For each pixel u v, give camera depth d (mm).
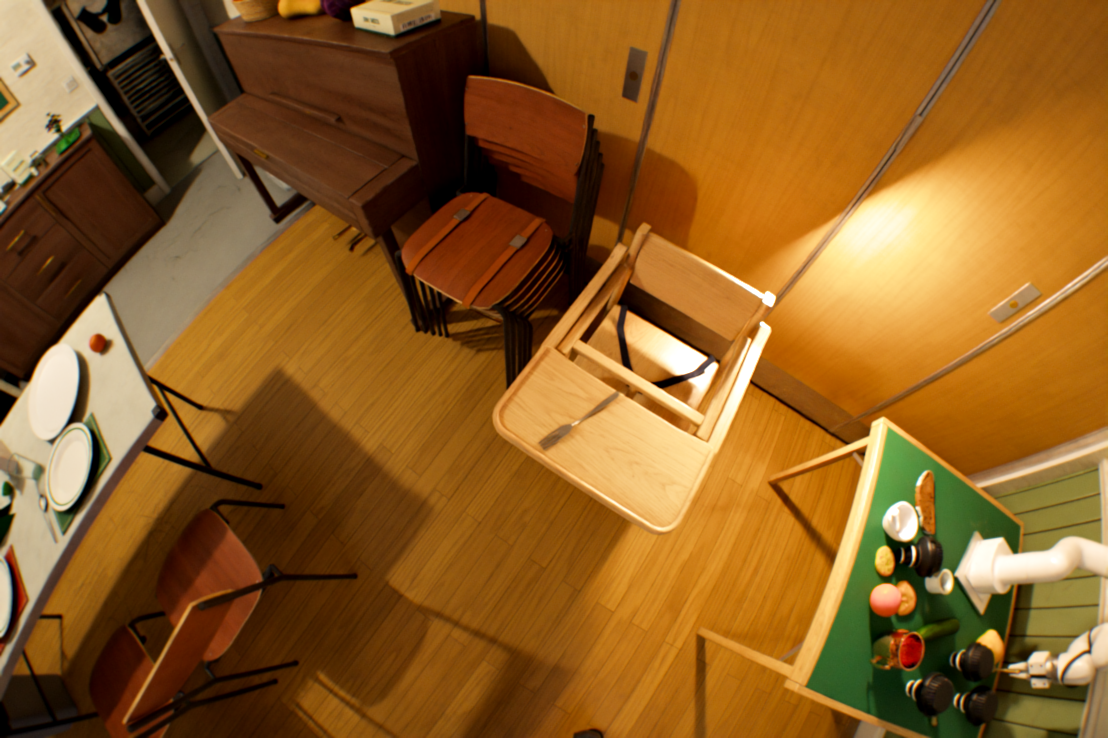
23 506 529
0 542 452
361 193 1064
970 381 945
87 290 1604
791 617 1252
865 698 582
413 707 1042
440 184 1299
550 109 918
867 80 624
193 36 1659
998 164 540
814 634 680
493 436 1539
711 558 1363
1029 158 479
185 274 1810
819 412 1554
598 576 1319
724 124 925
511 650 1176
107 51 1690
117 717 516
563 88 1109
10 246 997
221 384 1528
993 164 548
